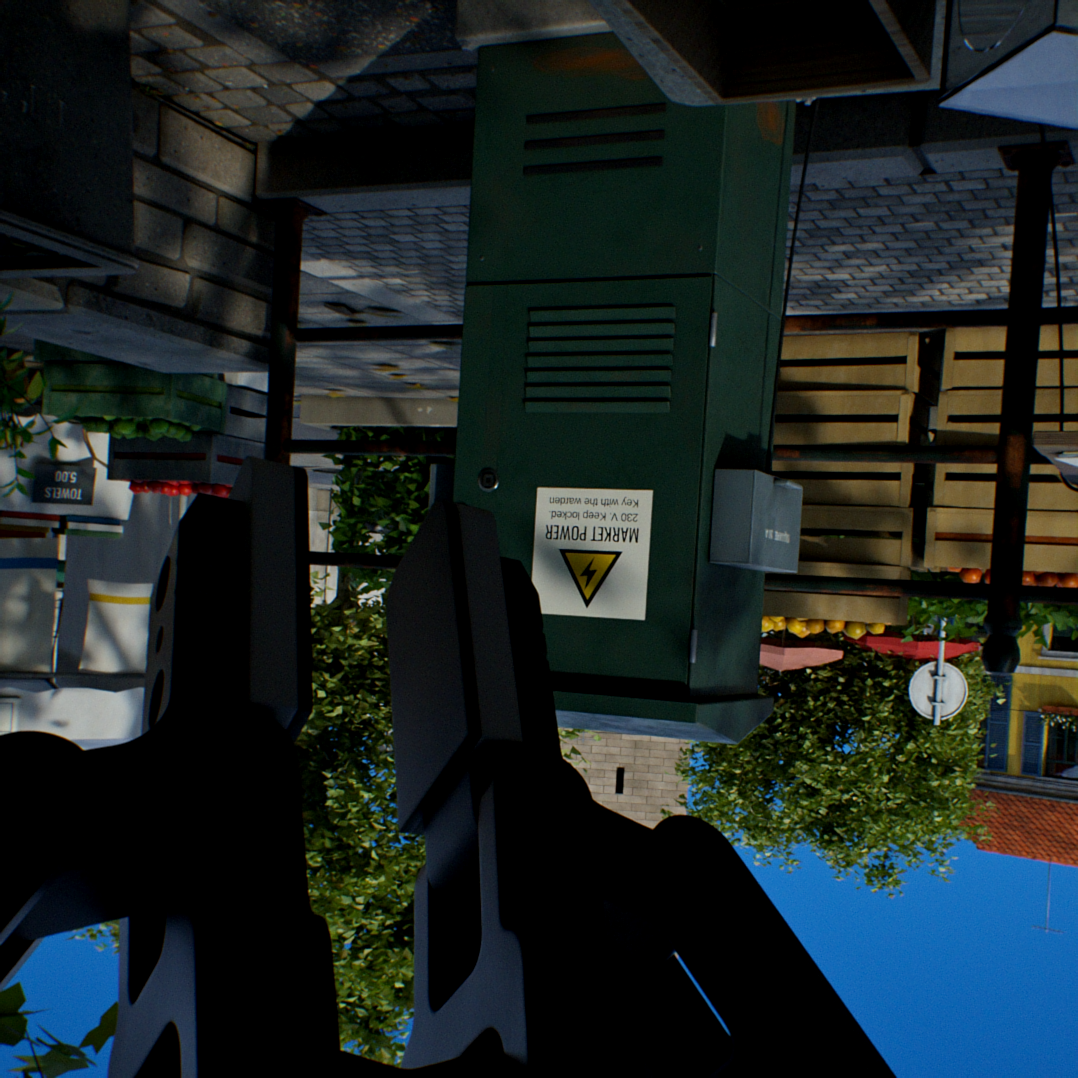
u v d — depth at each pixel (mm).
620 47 2253
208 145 3219
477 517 179
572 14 2253
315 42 2708
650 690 2206
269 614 154
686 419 2191
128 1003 141
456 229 3512
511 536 2307
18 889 123
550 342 2278
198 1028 118
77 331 3101
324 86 2937
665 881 156
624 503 2228
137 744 142
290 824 139
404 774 174
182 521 162
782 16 647
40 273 2515
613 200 2253
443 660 168
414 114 3075
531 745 166
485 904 148
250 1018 120
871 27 630
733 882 161
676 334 2200
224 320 3303
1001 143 2689
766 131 2354
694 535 2182
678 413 2196
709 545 2226
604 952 141
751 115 2282
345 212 3430
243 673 151
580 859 153
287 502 165
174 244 3140
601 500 2244
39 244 2297
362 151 3235
